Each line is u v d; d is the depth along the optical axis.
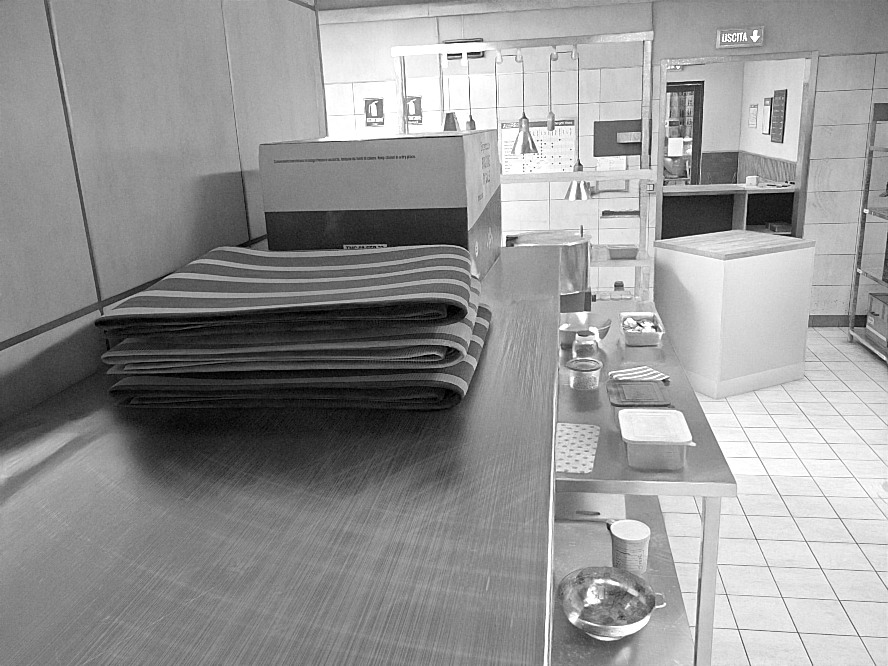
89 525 0.235
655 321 3.130
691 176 11.448
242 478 0.261
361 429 0.298
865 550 3.058
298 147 0.508
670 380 2.573
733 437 4.154
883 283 5.064
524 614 0.183
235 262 0.426
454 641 0.175
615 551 2.606
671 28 5.643
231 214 0.556
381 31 5.961
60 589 0.202
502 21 5.806
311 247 0.526
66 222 0.372
